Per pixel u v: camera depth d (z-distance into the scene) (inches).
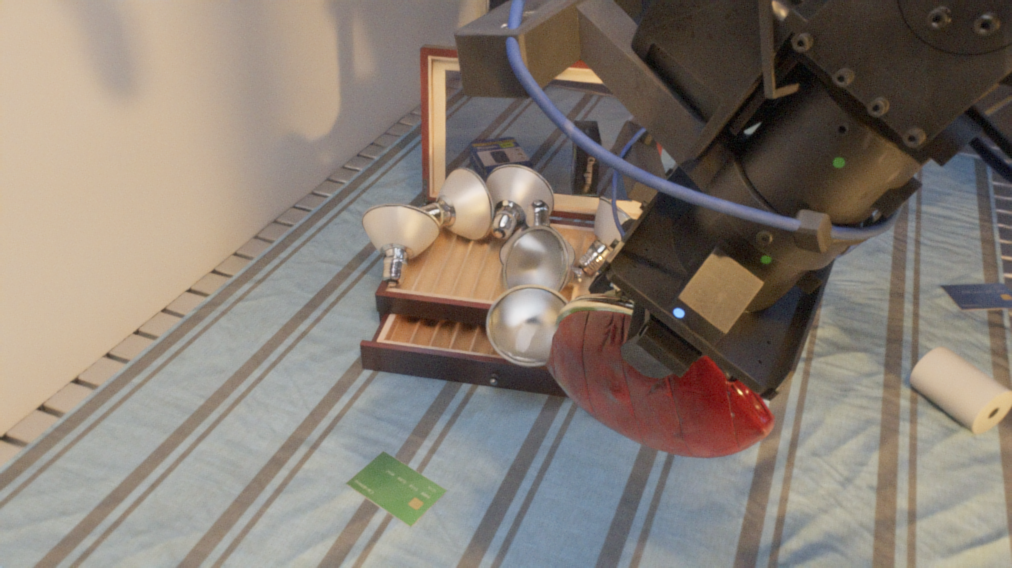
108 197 36.03
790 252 13.07
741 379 13.39
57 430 34.13
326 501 31.34
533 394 36.24
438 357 36.07
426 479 32.19
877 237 47.20
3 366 33.21
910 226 48.23
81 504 31.12
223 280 42.84
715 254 13.30
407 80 58.70
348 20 49.99
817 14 10.91
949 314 41.47
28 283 33.33
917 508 31.61
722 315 13.17
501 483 32.17
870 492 32.18
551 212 41.68
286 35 44.78
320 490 31.76
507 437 34.14
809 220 12.37
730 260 13.29
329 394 36.04
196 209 41.38
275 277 43.07
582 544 29.95
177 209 40.13
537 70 12.46
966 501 31.94
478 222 40.48
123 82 35.33
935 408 36.02
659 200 15.35
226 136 42.17
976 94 10.06
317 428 34.39
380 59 54.55
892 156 11.78
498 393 36.26
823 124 11.96
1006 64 9.72
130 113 36.07
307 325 39.89
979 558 29.88
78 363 36.72
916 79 10.44
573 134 12.08
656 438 17.40
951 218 49.02
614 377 17.15
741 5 11.83
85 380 36.68
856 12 10.58
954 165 54.49
